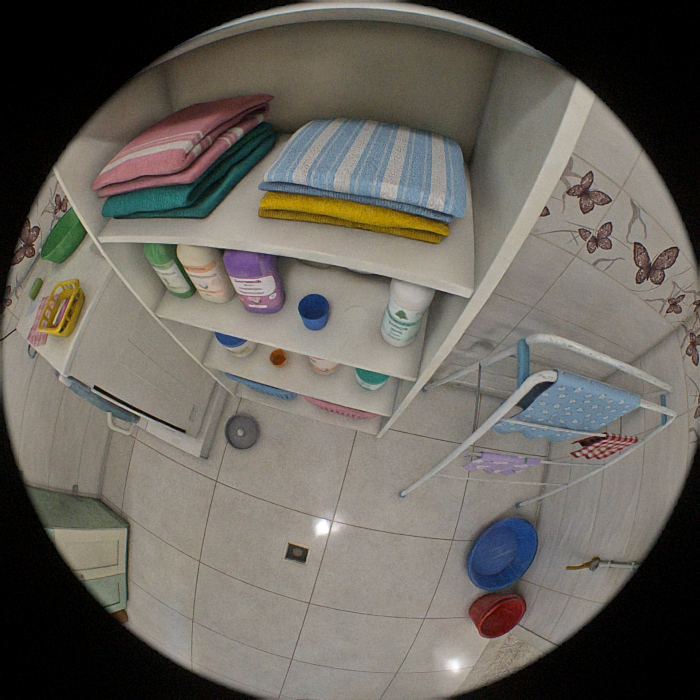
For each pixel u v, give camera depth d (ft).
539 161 0.513
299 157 0.947
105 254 1.333
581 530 2.530
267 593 3.275
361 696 2.189
